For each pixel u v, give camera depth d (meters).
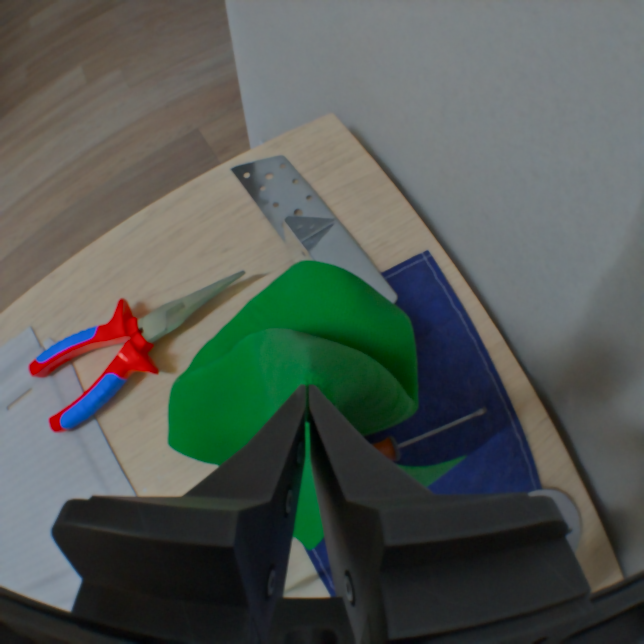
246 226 0.322
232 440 0.277
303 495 0.249
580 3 0.108
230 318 0.306
